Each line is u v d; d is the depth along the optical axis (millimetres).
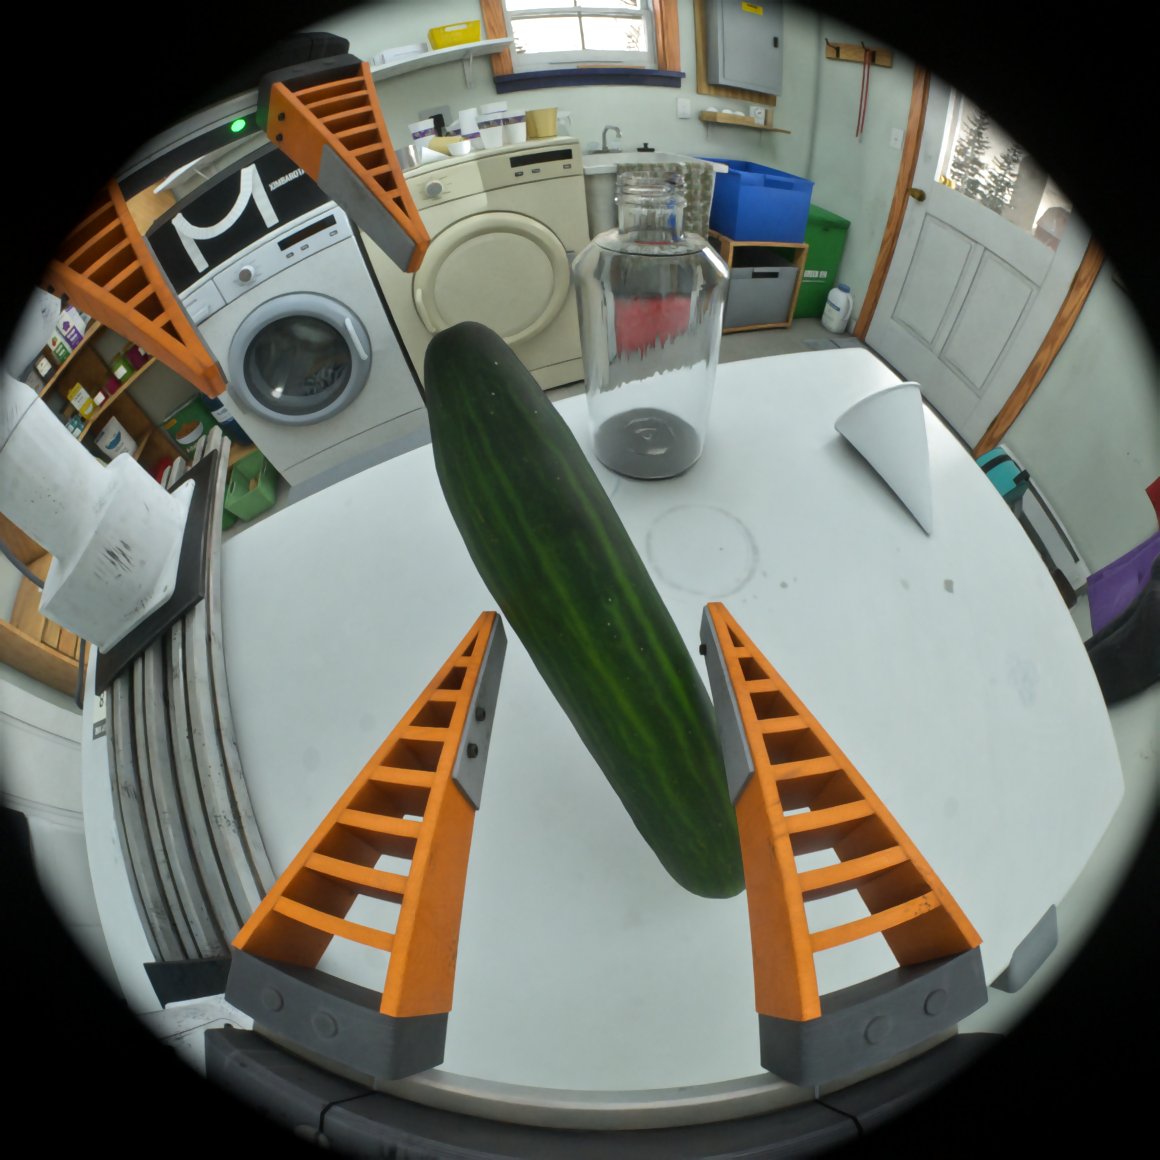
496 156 728
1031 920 85
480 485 89
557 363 1474
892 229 1084
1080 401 636
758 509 231
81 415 872
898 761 158
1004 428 1064
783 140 1112
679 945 134
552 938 141
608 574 91
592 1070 102
